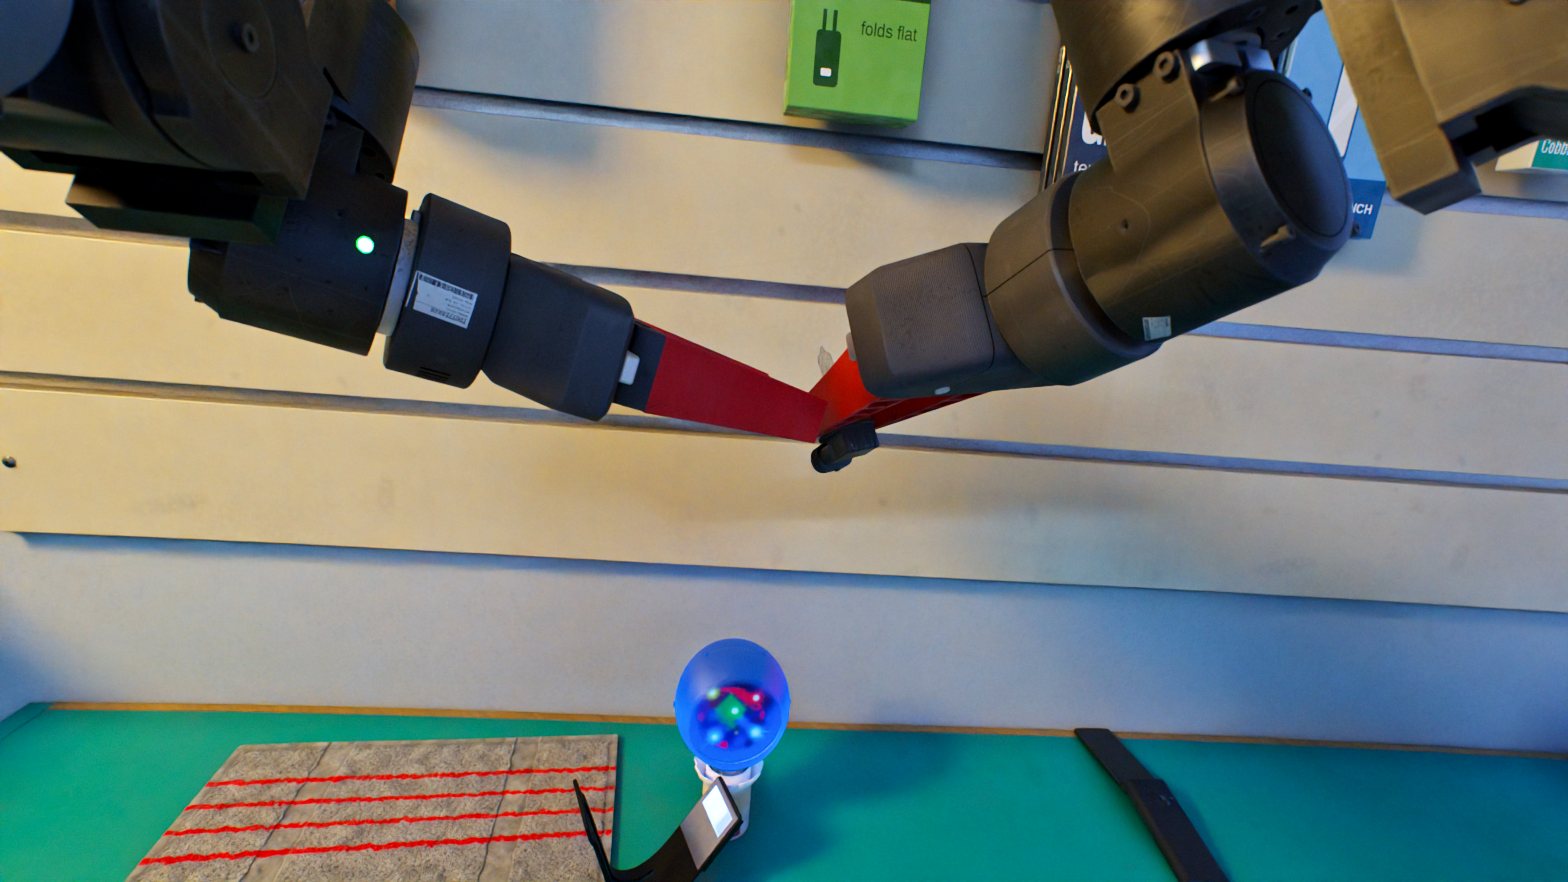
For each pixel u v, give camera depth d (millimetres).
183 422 515
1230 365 560
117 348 500
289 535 540
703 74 483
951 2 482
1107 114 209
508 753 552
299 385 514
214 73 166
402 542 548
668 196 500
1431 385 576
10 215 487
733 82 485
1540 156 498
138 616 567
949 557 583
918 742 614
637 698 617
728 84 485
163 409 512
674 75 481
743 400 308
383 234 238
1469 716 682
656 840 493
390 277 239
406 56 270
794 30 429
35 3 135
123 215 198
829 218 511
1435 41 147
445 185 488
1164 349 553
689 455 547
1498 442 592
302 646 583
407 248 250
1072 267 227
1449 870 538
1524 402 585
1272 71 194
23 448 512
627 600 593
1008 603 619
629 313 249
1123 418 564
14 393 503
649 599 595
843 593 606
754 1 474
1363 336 576
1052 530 584
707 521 561
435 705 605
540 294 249
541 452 538
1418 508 603
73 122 161
